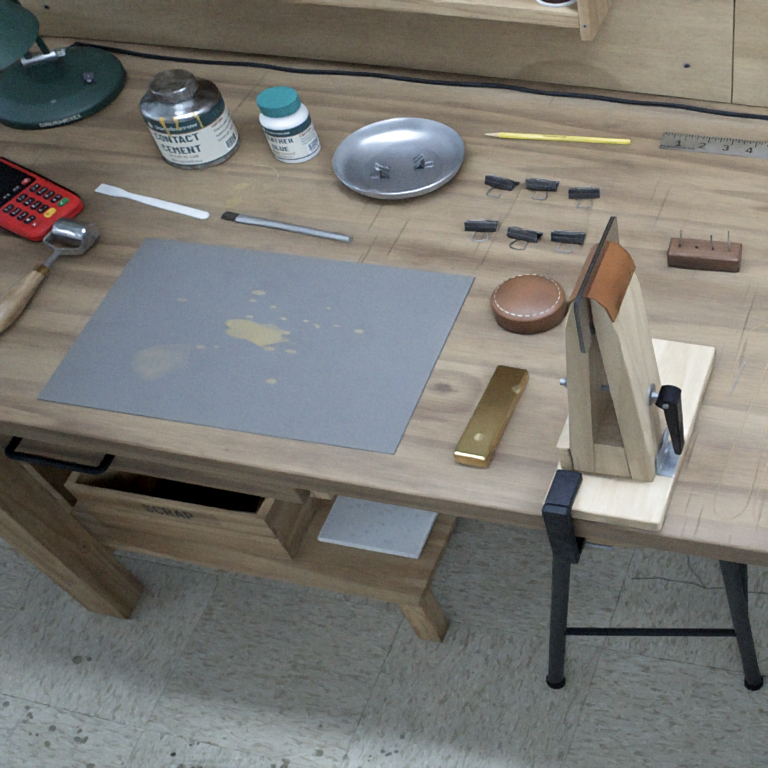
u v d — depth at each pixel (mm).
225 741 1834
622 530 1111
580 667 1914
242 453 1162
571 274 1303
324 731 1846
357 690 1890
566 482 1101
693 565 2028
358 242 1337
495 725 1853
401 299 1281
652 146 1429
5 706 1865
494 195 1380
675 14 1368
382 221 1357
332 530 1841
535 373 1220
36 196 1358
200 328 1259
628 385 970
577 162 1413
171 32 1545
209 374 1221
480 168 1409
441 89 1501
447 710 1869
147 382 1215
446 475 1145
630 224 1349
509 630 1956
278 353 1237
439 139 1426
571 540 1127
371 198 1380
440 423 1183
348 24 1476
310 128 1395
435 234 1343
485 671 1911
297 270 1309
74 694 1881
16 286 1271
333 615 1973
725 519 1112
